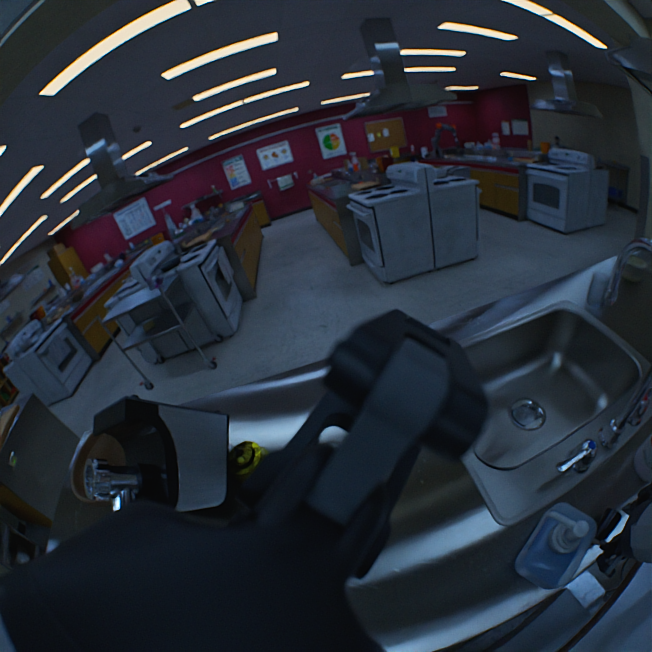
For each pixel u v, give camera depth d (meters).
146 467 0.398
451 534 0.360
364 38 1.709
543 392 0.690
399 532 0.388
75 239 6.224
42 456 1.156
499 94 5.064
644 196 1.072
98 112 1.474
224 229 3.327
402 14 1.380
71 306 3.275
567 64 1.585
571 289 0.734
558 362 0.740
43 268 5.414
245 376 2.269
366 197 2.531
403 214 2.444
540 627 0.398
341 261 3.706
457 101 6.167
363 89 4.628
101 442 0.596
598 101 2.486
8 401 3.345
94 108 1.353
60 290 3.471
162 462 0.389
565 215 2.716
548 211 2.976
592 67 1.486
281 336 2.611
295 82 3.190
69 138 1.540
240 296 3.199
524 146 5.350
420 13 1.340
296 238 5.277
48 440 1.266
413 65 3.172
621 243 2.402
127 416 0.358
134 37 0.744
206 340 2.817
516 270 2.499
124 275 4.539
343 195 2.979
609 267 0.762
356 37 1.904
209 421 0.515
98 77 0.943
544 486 0.360
